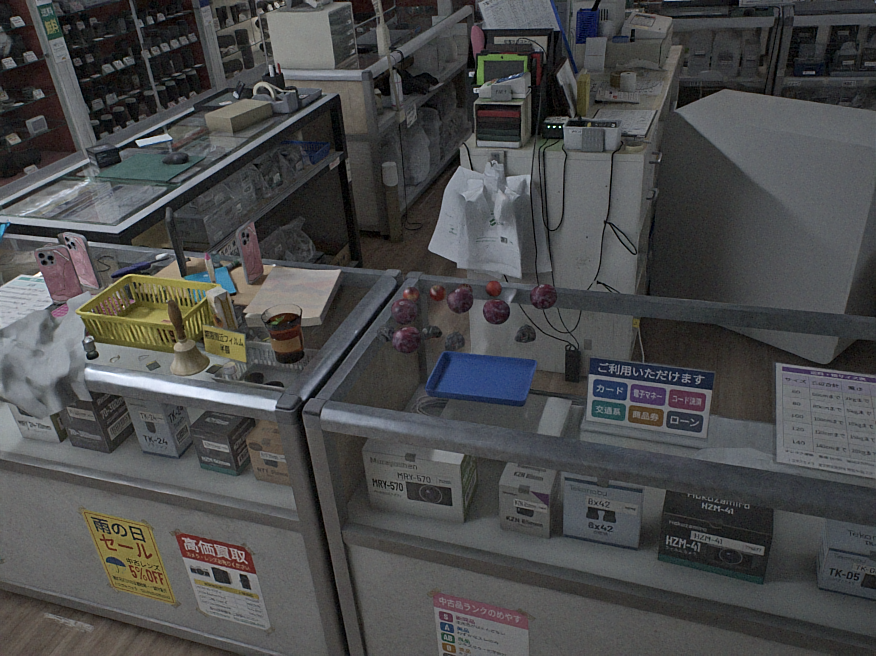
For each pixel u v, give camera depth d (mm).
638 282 3037
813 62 4303
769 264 3020
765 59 4699
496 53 2796
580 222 2757
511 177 2710
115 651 2157
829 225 2783
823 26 5923
